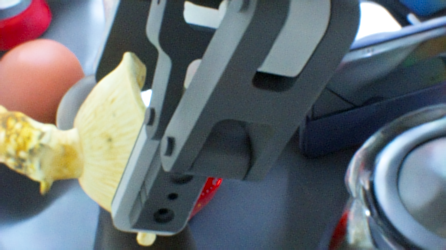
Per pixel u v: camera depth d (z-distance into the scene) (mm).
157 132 225
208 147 210
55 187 547
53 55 548
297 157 560
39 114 532
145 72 289
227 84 190
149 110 227
